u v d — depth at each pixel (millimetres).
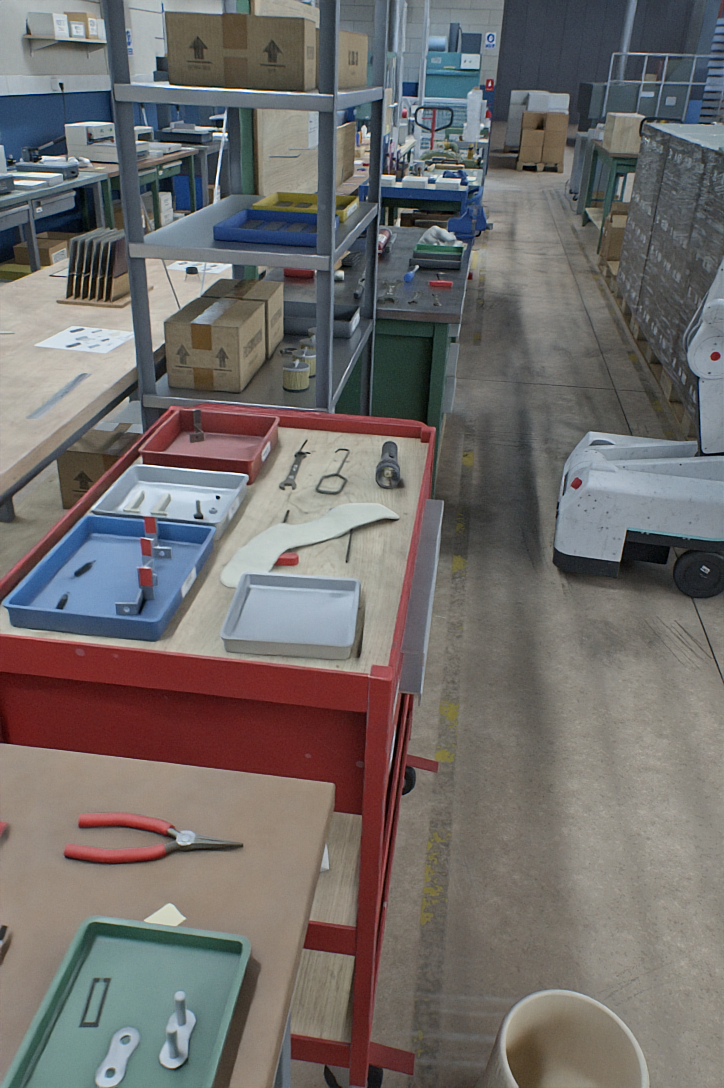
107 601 1207
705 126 6277
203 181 8733
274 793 934
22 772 950
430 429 1770
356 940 1261
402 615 1186
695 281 4473
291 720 1128
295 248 1943
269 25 1775
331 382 2032
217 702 1130
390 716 1084
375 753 1096
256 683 1073
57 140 5887
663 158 5611
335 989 1486
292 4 2912
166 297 2849
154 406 2092
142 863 849
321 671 1051
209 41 1796
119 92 1785
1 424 1829
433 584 1395
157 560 1311
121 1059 679
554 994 1445
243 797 928
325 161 1802
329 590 1249
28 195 5297
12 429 1807
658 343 5174
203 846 861
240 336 2065
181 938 761
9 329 2449
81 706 1164
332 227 1846
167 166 7539
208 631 1159
